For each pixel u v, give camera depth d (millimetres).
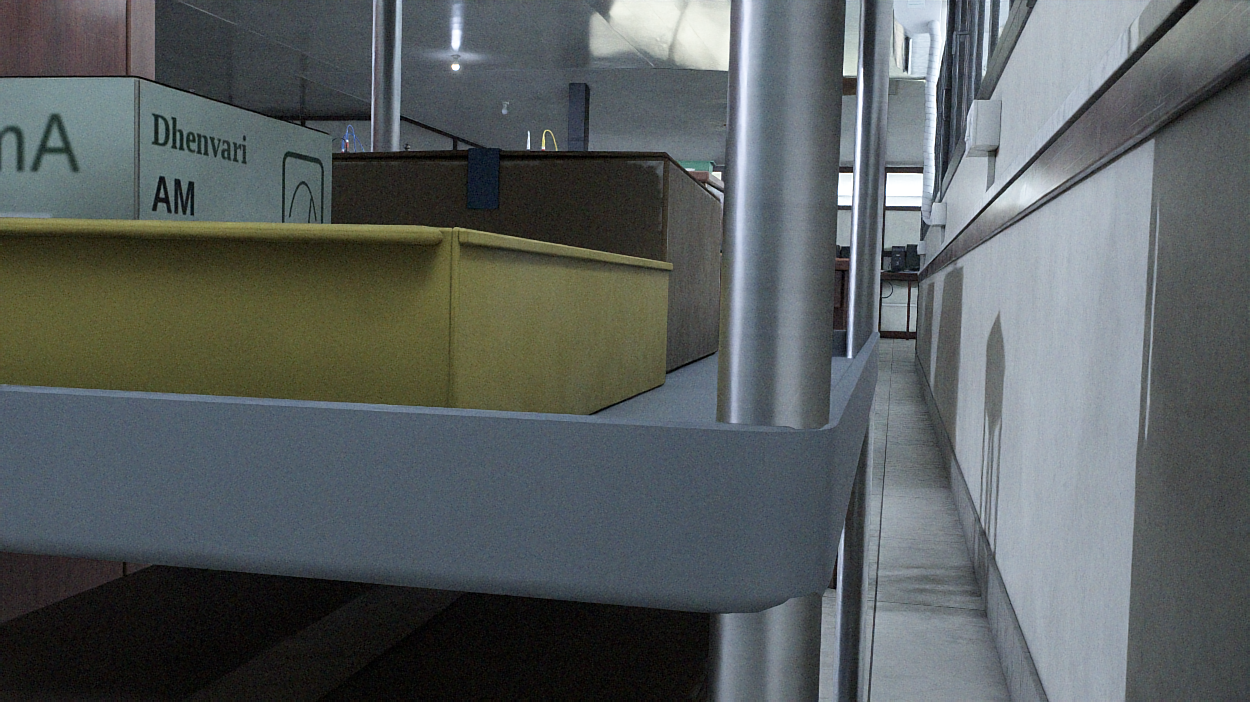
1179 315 813
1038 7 1784
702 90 13873
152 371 335
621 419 260
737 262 258
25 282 342
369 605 594
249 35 12212
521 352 375
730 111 260
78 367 340
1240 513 655
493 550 267
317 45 12615
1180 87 786
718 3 9161
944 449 3991
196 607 585
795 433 255
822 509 262
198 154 376
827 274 259
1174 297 830
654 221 690
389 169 721
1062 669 1271
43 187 352
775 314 254
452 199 713
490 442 266
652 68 13307
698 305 850
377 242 308
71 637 535
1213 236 735
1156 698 836
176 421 283
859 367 474
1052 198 1517
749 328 257
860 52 960
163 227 318
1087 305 1204
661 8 9854
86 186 349
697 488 256
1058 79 1511
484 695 472
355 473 273
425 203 717
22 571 974
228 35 12247
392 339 320
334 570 277
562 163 699
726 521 255
